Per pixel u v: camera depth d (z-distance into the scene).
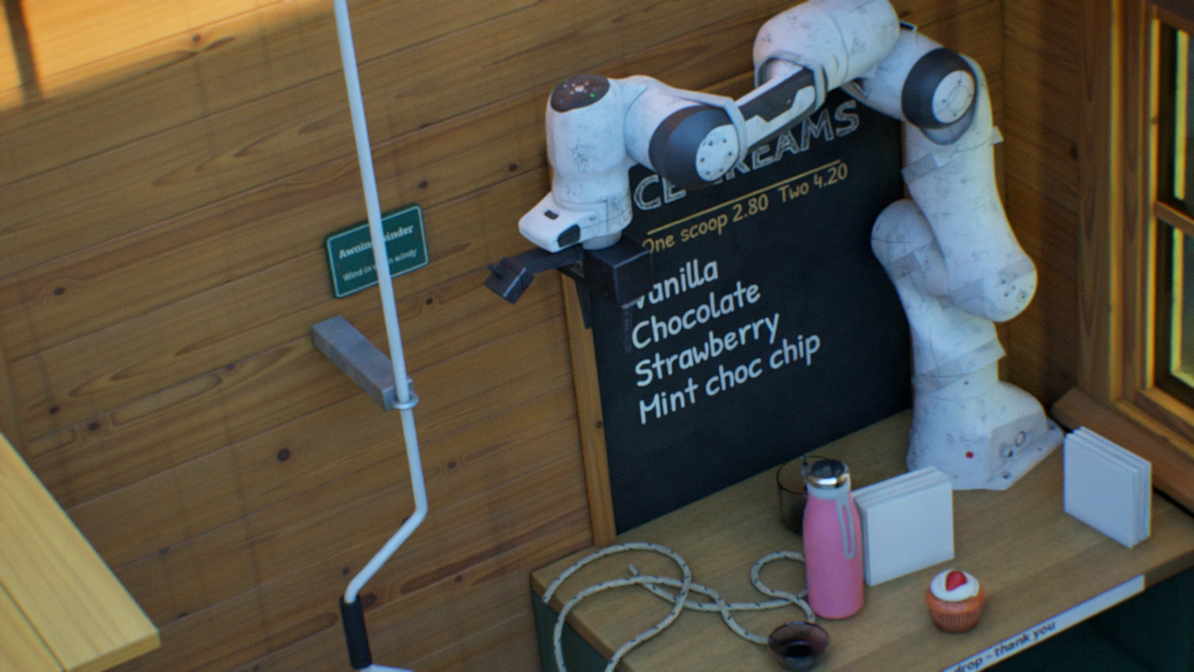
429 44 3.272
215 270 3.252
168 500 3.361
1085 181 3.678
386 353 3.438
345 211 3.313
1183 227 3.601
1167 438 3.744
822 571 3.530
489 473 3.613
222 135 3.176
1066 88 3.671
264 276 3.292
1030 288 3.584
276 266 3.296
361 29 3.213
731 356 3.736
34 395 3.196
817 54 3.270
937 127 3.400
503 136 3.387
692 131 3.123
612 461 3.705
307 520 3.488
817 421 3.878
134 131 3.113
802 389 3.835
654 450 3.737
